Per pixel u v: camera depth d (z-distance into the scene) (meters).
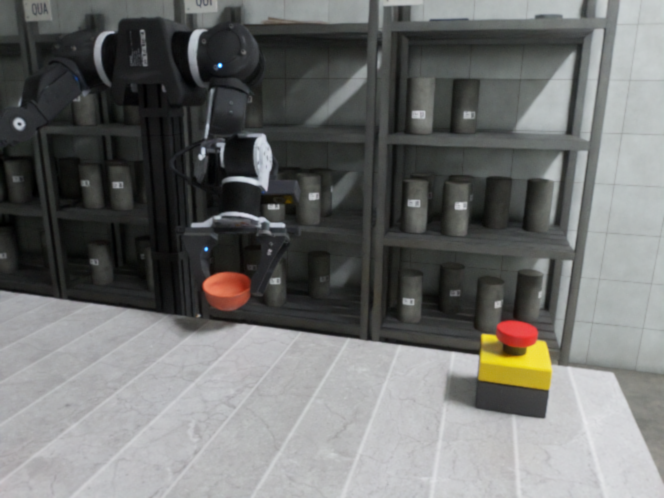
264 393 0.557
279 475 0.433
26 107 0.898
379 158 1.867
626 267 2.155
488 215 2.092
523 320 2.120
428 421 0.511
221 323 0.732
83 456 0.452
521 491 0.418
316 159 2.399
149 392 0.555
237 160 0.725
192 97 0.987
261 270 0.690
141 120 1.006
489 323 2.007
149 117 1.001
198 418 0.510
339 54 2.249
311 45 2.241
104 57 0.967
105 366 0.608
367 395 0.555
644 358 2.229
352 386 0.573
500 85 2.107
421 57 2.161
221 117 0.925
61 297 2.463
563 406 0.538
